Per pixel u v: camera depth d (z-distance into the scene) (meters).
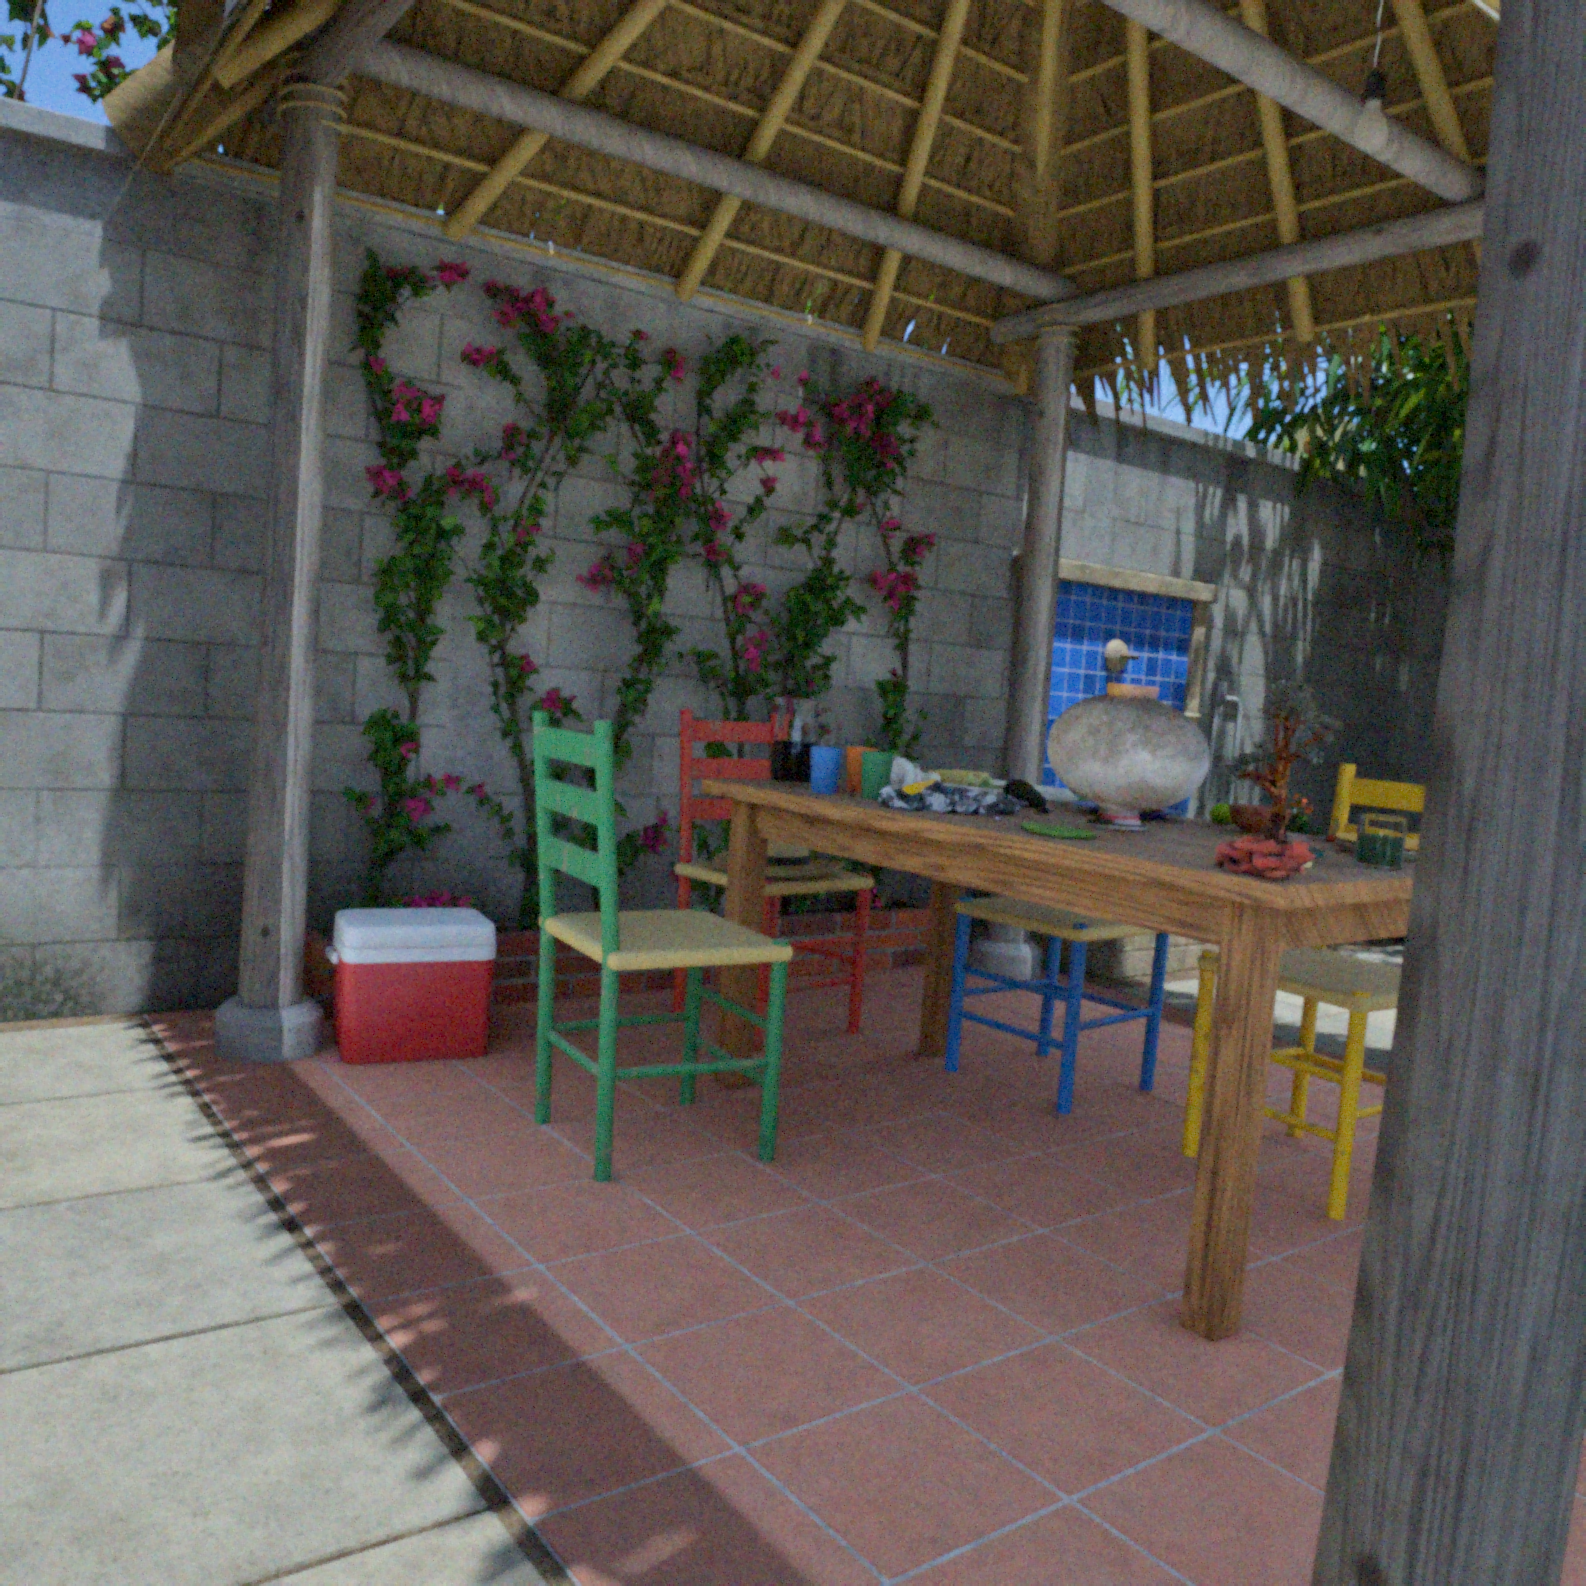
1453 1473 0.792
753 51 3.640
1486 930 0.783
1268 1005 2.028
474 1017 3.258
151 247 3.275
